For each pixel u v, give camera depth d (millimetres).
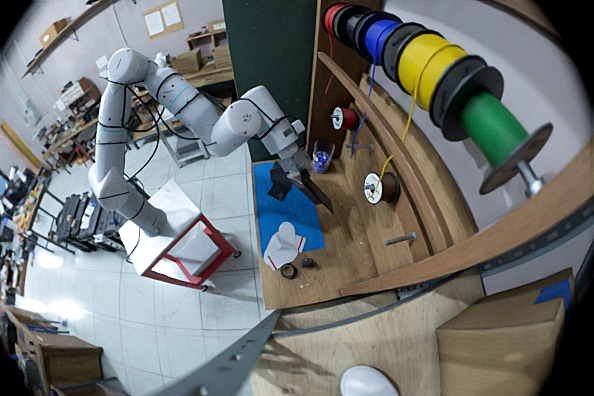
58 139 1557
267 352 201
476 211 257
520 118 120
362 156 710
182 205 838
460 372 111
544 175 94
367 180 526
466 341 125
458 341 140
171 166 2073
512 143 84
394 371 171
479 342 103
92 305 1141
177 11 1309
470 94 117
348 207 831
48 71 854
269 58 540
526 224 65
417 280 224
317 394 165
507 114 86
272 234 770
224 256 1332
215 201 1817
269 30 448
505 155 94
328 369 186
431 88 154
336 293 646
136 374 869
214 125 501
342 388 156
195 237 1295
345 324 228
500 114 92
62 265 1293
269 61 550
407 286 497
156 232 723
